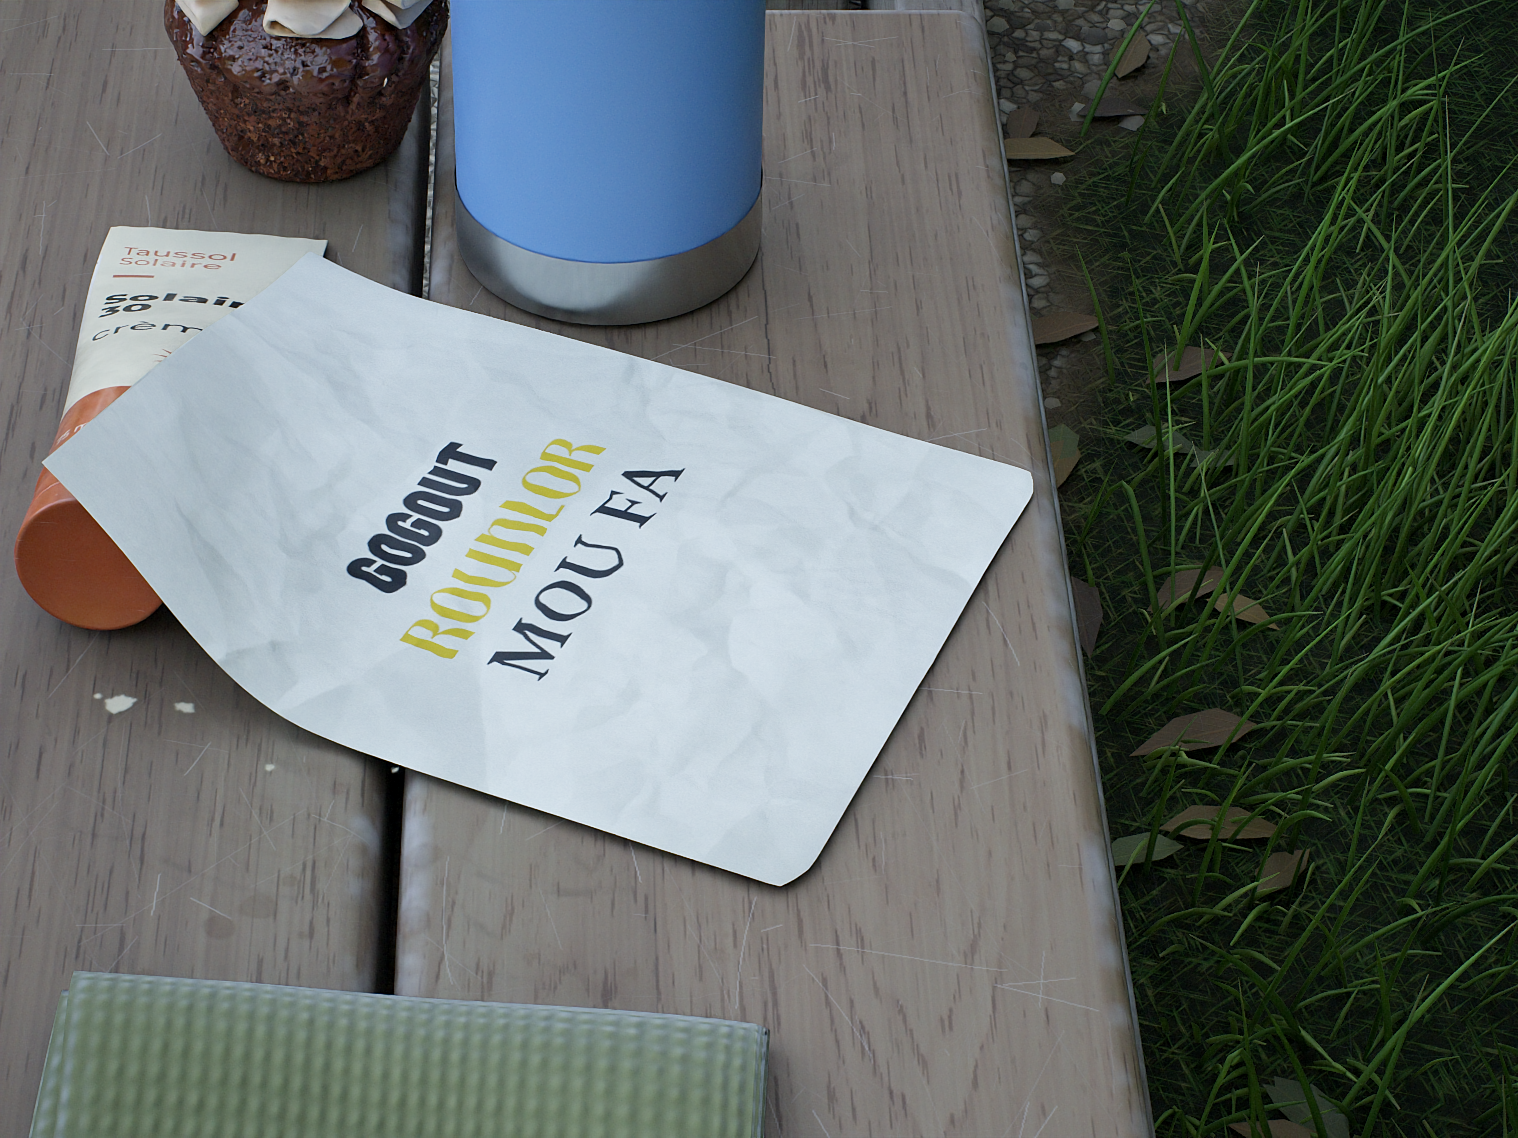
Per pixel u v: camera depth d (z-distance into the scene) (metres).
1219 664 1.528
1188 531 1.602
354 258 0.999
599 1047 0.766
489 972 0.806
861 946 0.814
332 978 0.802
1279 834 1.446
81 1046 0.759
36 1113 0.764
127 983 0.772
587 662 0.877
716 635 0.885
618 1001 0.800
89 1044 0.759
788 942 0.814
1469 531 1.608
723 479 0.927
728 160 0.962
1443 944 1.423
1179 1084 1.365
